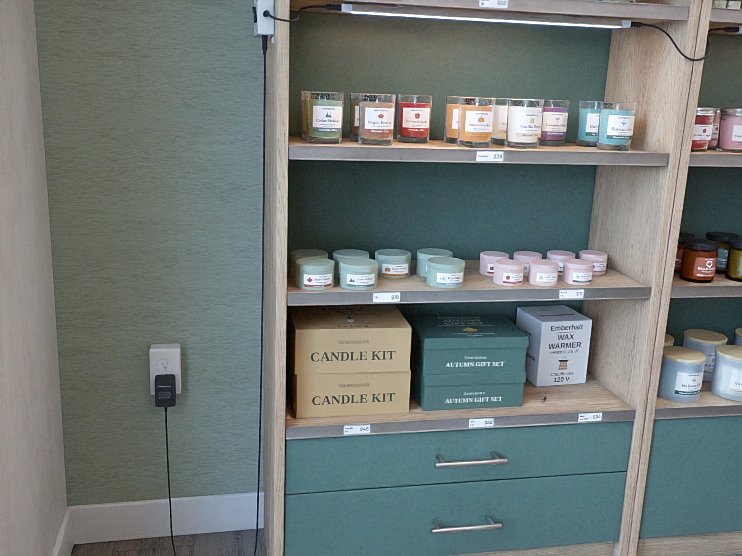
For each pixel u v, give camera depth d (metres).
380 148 1.498
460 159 1.537
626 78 1.790
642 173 1.728
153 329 1.815
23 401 1.457
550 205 1.931
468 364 1.710
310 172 1.788
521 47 1.817
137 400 1.850
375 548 1.719
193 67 1.691
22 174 1.472
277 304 1.528
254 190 1.784
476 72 1.810
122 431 1.861
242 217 1.793
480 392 1.731
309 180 1.792
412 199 1.854
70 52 1.635
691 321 2.098
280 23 1.400
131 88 1.676
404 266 1.687
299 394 1.640
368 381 1.665
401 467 1.683
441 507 1.728
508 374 1.732
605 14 1.525
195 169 1.745
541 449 1.745
